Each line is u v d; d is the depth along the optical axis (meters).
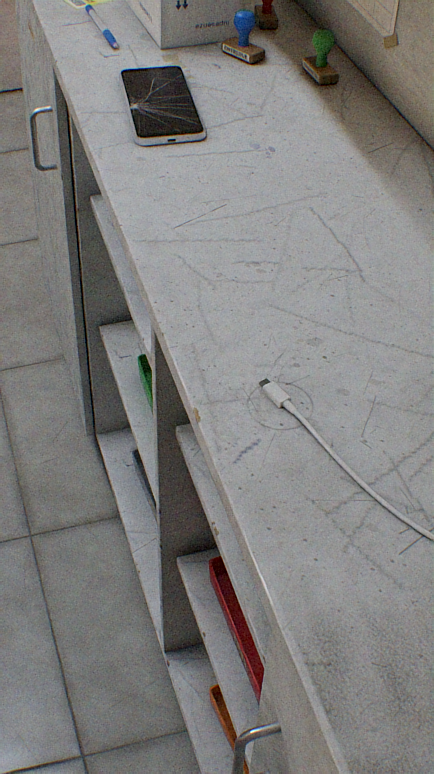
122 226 0.892
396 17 1.026
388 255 0.873
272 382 0.742
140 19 1.223
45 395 1.978
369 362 0.771
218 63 1.142
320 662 0.579
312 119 1.048
